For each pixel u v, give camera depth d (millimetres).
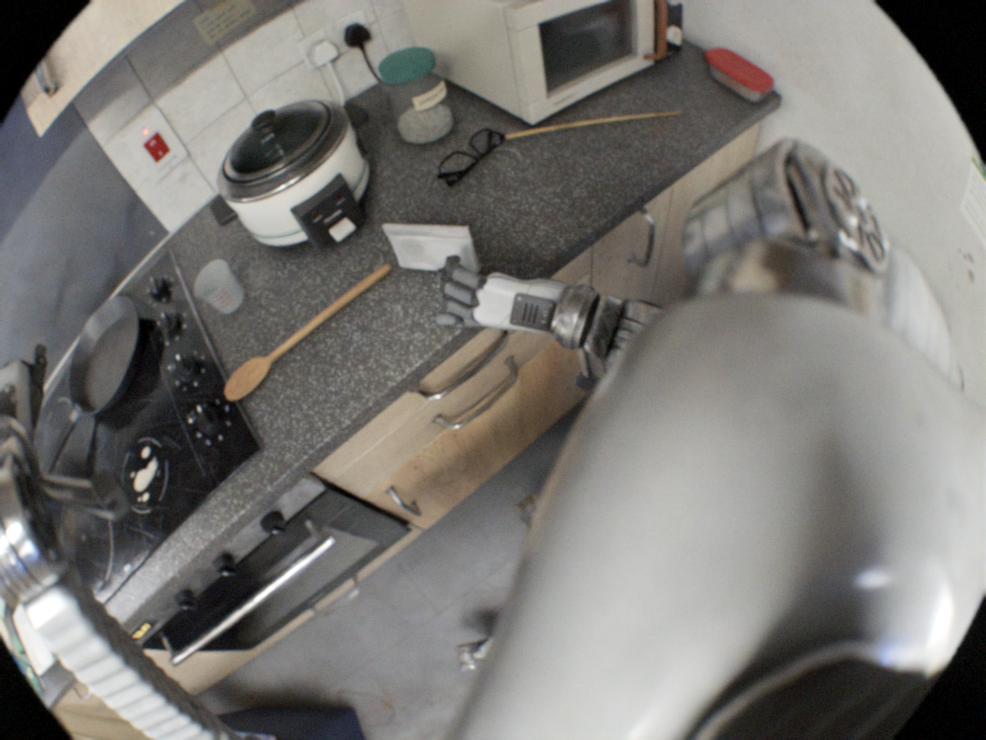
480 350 837
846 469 93
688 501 108
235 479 643
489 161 789
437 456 1040
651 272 1104
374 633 1383
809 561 87
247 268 784
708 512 103
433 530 1485
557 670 105
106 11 215
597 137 781
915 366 106
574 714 95
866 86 541
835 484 93
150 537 620
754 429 108
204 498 632
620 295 1075
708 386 122
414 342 679
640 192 724
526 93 728
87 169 598
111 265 795
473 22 662
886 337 113
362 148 720
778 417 107
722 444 110
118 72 498
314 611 1239
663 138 765
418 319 691
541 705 102
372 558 1178
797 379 110
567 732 93
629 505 117
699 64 853
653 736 85
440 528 1484
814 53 608
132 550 616
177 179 793
